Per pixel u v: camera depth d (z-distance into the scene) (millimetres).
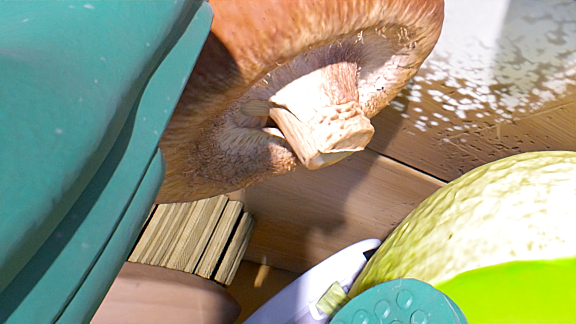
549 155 146
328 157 84
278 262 267
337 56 85
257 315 194
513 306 114
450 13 118
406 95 146
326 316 195
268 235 238
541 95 143
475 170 154
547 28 120
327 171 185
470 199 130
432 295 83
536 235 110
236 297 255
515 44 125
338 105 81
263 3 67
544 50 127
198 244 190
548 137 160
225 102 70
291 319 191
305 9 69
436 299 83
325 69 83
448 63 134
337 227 227
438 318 80
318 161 83
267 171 95
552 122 154
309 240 241
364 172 185
